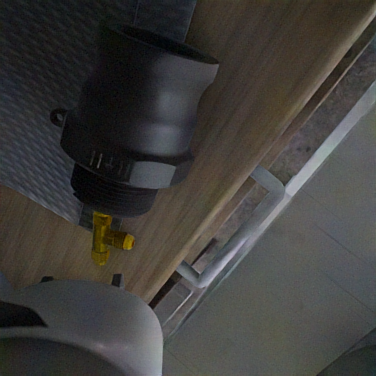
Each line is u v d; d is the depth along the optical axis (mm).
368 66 994
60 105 264
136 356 154
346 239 352
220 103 227
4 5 243
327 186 345
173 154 201
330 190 345
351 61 821
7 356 122
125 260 284
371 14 190
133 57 177
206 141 236
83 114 196
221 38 216
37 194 293
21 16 246
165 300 1370
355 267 356
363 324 368
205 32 219
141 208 218
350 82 1019
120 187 205
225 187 240
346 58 823
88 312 163
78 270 304
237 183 238
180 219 258
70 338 133
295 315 391
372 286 355
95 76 194
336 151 334
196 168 243
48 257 312
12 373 117
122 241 267
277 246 378
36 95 269
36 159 285
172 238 264
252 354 423
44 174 285
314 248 365
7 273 335
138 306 179
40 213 302
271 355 414
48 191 288
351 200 341
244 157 230
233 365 436
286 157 1132
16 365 119
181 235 261
